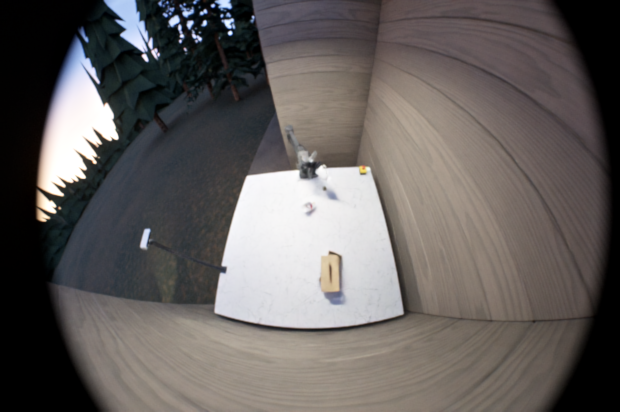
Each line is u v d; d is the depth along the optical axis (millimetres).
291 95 1476
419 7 379
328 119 1786
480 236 351
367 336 564
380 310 741
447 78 408
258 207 1183
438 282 579
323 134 1983
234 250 970
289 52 1076
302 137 2002
